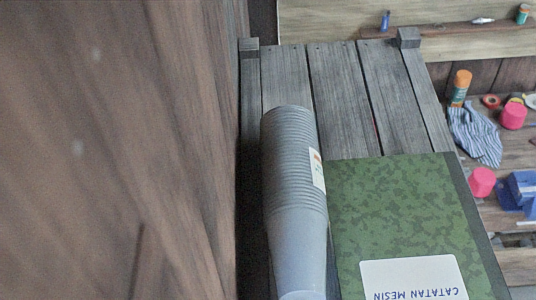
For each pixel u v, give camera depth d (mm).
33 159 126
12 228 114
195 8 434
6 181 113
